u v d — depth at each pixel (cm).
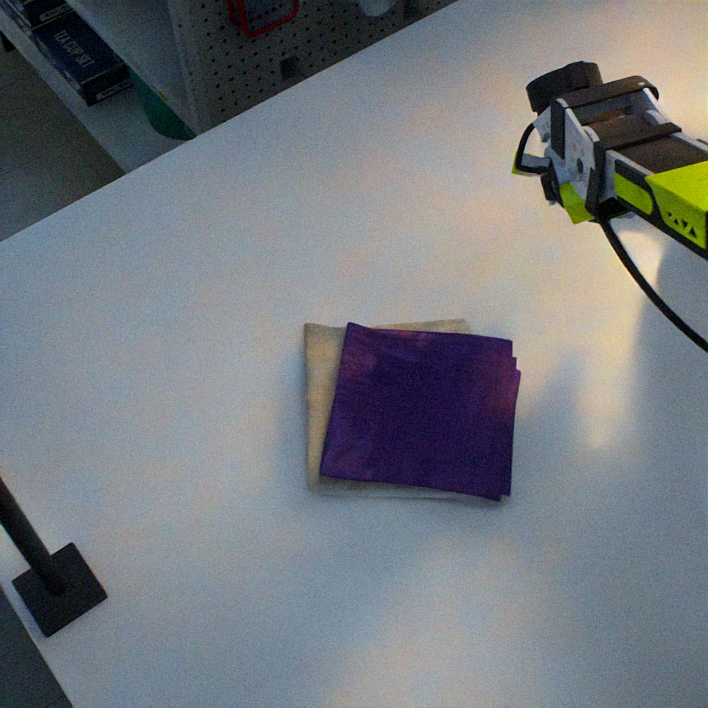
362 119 121.4
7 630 180.8
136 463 95.3
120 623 86.2
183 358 102.2
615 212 78.9
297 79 178.6
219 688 82.5
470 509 90.9
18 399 100.2
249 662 83.7
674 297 103.6
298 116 122.3
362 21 178.9
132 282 108.3
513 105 121.6
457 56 127.4
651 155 73.4
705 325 101.4
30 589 87.1
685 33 128.2
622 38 128.1
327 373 98.5
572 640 83.4
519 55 127.0
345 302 105.3
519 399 97.4
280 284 107.1
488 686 81.6
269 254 109.6
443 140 118.6
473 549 88.6
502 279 106.1
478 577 87.1
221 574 88.4
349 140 119.4
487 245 108.9
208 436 96.7
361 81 125.5
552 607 85.2
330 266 108.2
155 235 112.1
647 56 125.9
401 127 120.3
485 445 93.2
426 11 187.0
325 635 84.8
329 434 93.9
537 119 85.2
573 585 86.2
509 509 90.7
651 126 79.0
